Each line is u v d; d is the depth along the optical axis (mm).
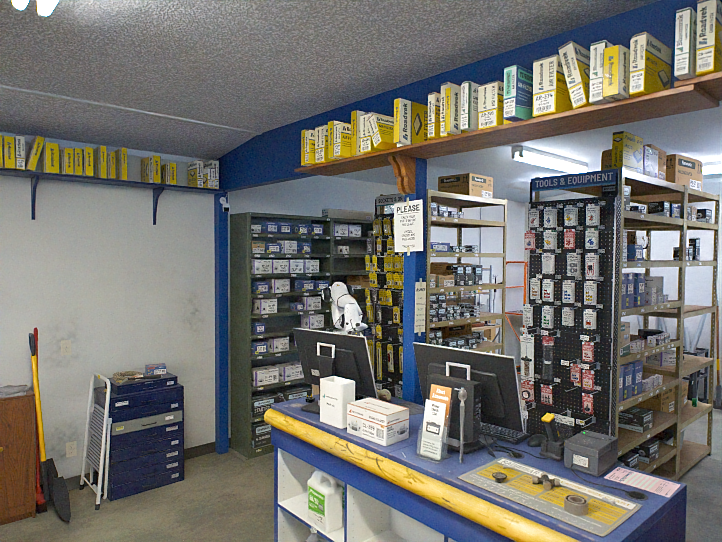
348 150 2915
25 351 3760
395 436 2258
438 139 2450
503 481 1864
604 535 1515
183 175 4491
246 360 4611
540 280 3643
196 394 4637
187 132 3915
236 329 4739
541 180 3633
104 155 3849
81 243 3980
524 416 3569
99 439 3870
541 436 2251
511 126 2155
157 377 4044
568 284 3333
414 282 2858
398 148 2649
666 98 1750
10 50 2428
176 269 4478
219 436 4704
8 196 3661
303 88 2954
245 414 4645
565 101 2037
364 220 5422
